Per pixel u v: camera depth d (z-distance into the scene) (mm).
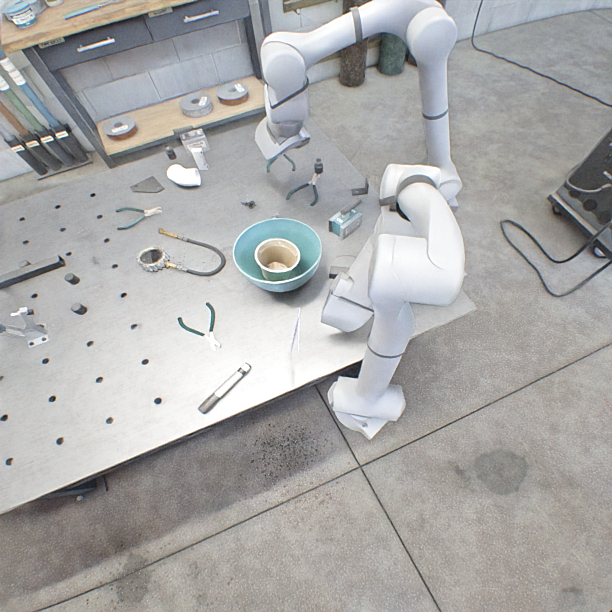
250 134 1098
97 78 2046
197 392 727
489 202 2002
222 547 1304
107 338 796
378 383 493
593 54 2644
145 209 974
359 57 2370
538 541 1255
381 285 302
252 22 2118
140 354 774
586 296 1697
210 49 2156
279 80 544
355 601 1207
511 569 1221
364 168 2181
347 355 747
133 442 688
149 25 1618
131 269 882
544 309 1678
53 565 1301
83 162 2343
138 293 847
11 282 871
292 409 1528
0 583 1274
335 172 999
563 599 1167
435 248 293
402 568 1243
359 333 768
